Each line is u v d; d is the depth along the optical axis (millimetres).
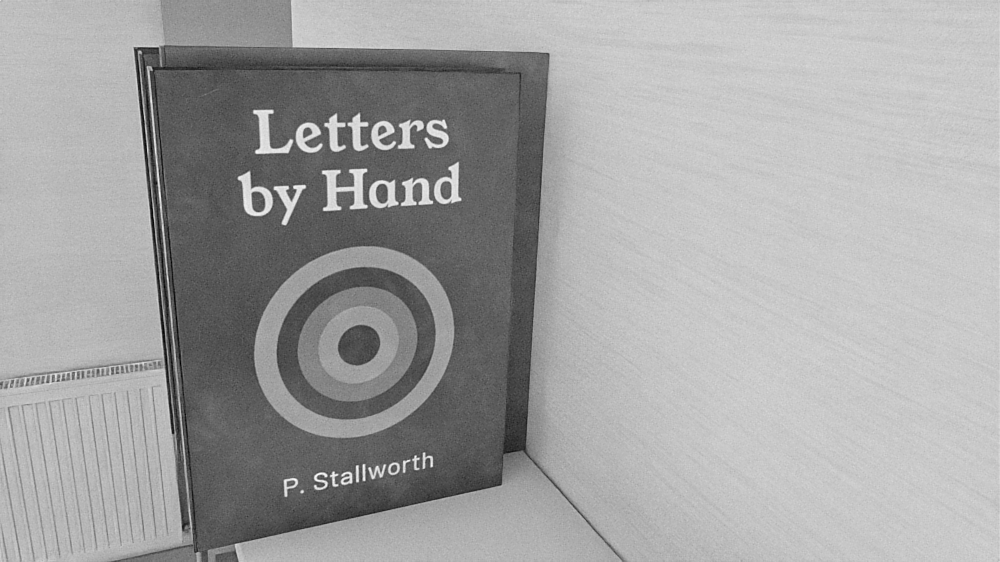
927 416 276
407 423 487
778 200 330
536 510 508
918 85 267
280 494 467
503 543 476
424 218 451
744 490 366
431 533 482
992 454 256
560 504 515
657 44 393
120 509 2441
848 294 302
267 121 400
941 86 260
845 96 295
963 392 263
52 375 2291
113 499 2415
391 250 448
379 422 479
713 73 358
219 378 430
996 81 244
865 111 287
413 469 499
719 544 387
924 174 269
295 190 416
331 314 445
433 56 460
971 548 266
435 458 504
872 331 294
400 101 424
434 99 432
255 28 2087
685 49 374
